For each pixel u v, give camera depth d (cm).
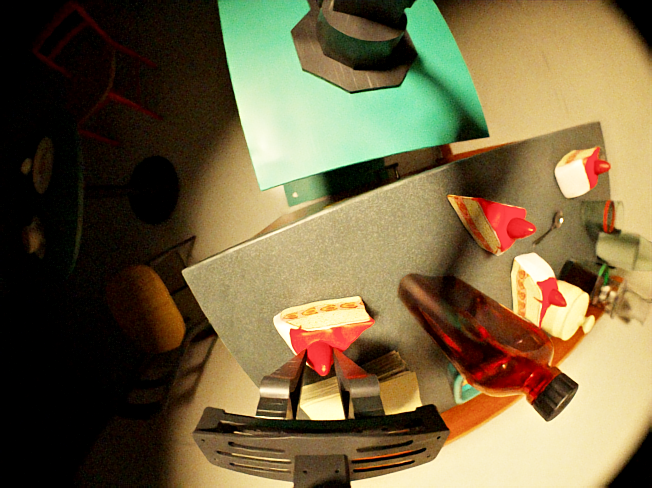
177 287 114.0
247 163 106.4
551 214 28.4
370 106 31.6
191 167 102.7
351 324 20.3
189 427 48.2
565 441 15.1
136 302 68.2
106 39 39.4
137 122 91.4
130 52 58.5
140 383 57.1
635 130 17.8
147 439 40.8
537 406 8.0
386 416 11.0
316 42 27.5
